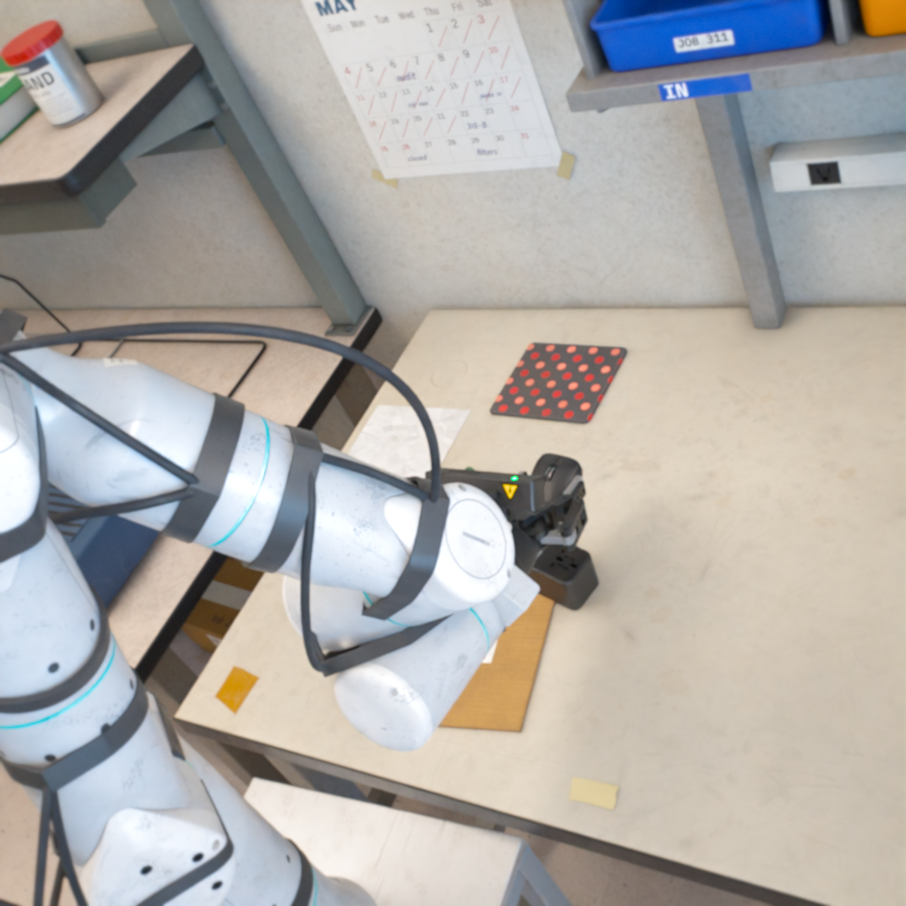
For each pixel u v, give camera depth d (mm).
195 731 1379
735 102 1251
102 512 732
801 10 861
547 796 1107
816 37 876
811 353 1391
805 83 883
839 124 1253
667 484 1332
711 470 1321
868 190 1301
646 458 1375
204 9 1529
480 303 1748
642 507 1322
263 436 781
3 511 630
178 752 914
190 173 1811
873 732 1024
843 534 1186
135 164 1854
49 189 1365
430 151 1548
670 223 1465
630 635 1202
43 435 711
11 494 627
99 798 781
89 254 2125
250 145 1609
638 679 1160
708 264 1490
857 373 1338
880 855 947
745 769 1047
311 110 1587
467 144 1509
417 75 1456
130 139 1415
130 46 1560
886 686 1050
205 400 764
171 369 1973
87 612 738
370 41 1447
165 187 1867
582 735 1140
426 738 951
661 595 1223
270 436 787
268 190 1668
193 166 1794
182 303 2116
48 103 1433
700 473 1324
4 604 676
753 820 1010
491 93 1427
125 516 757
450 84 1444
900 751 1002
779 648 1122
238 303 2036
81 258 2148
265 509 774
